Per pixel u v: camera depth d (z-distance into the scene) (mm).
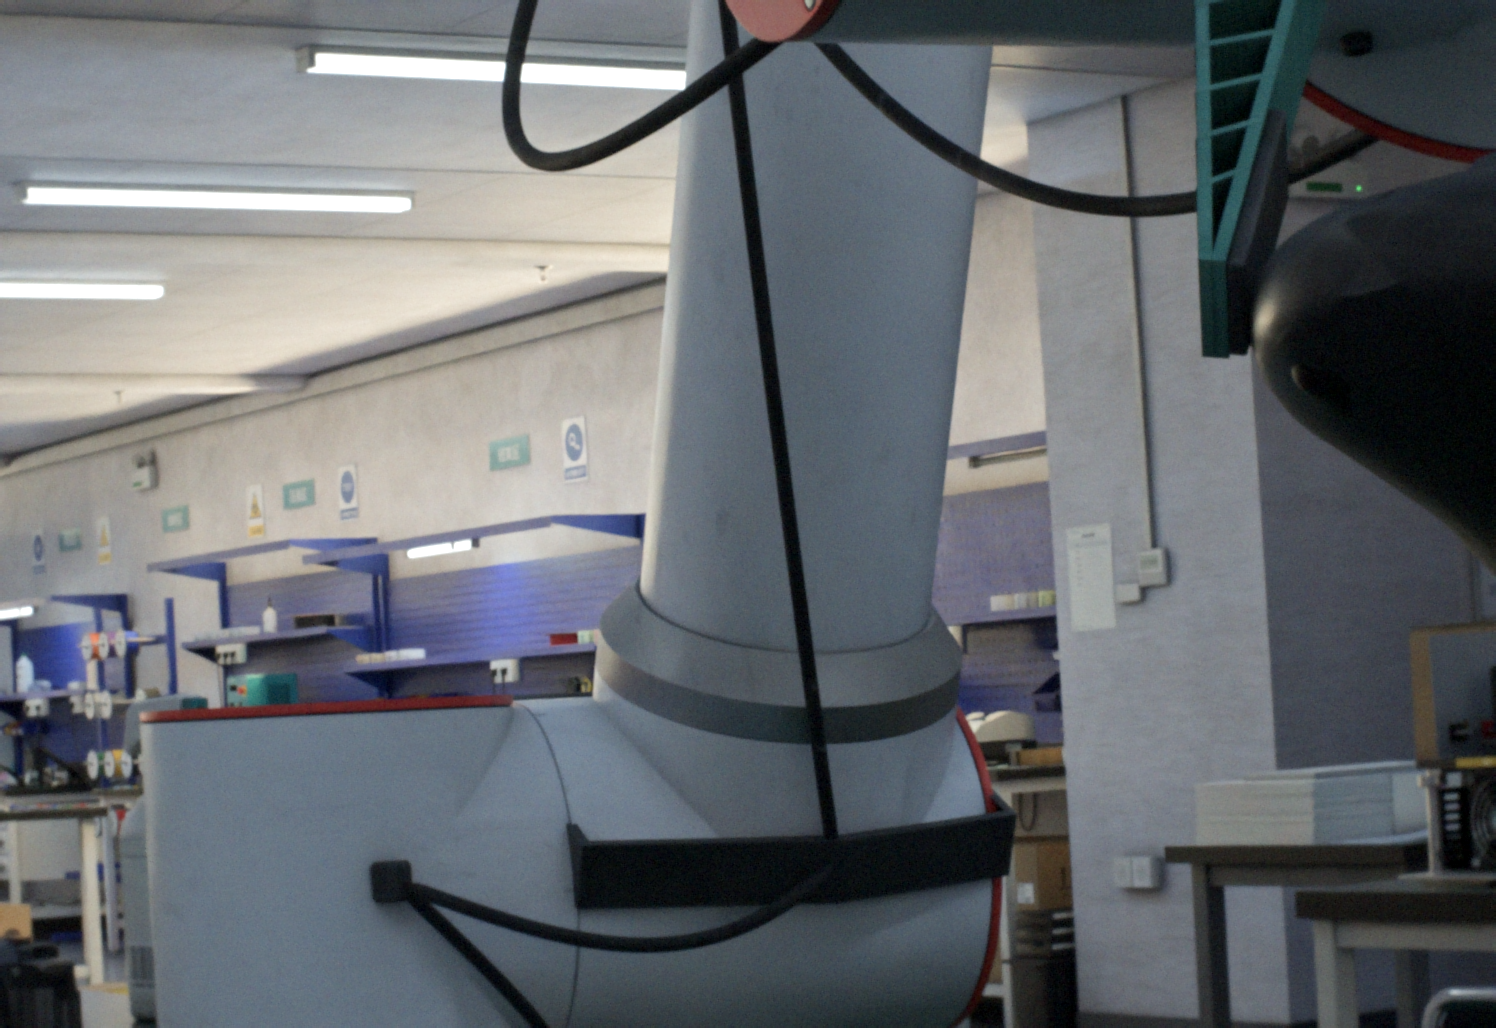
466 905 1016
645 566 1094
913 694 1073
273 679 16084
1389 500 9650
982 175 825
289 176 10535
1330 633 9493
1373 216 353
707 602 1067
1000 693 11567
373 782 1033
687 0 8274
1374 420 366
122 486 18454
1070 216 10142
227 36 8372
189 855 1043
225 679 17119
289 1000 1025
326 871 1028
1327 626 9490
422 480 15357
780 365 1039
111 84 8887
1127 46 627
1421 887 3409
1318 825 5526
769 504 1051
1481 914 3267
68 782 18233
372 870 1028
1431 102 649
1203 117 395
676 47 8842
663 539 1078
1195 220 9646
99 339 14462
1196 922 5797
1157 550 9760
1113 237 9967
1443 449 367
